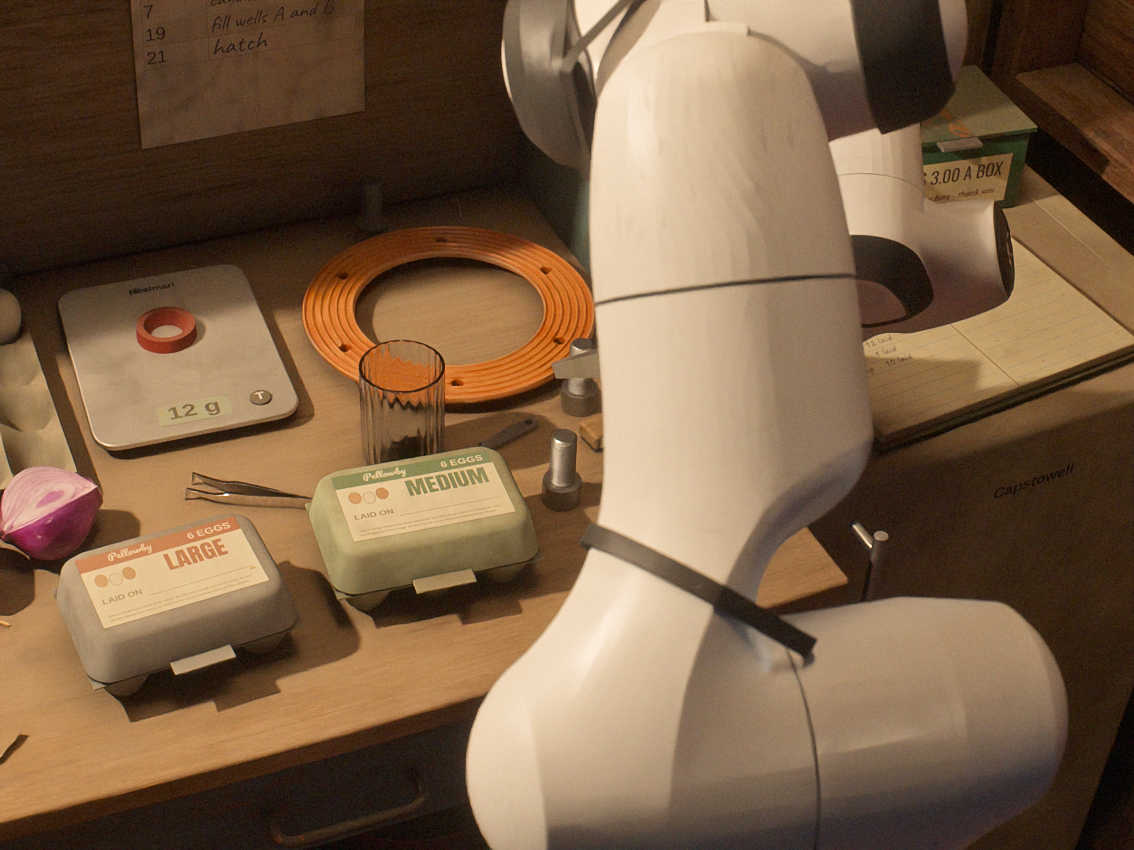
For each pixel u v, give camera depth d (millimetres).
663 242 719
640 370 720
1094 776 1928
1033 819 1911
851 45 804
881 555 1441
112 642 1127
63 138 1524
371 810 1246
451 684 1215
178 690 1179
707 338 708
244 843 1202
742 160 722
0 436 1325
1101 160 1877
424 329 1562
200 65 1553
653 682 678
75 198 1558
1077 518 1634
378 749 1216
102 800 1093
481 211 1730
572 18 822
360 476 1289
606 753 669
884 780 692
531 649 720
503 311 1596
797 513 707
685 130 726
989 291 1241
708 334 708
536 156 1721
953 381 1541
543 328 1548
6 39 1454
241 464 1387
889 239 1178
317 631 1244
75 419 1409
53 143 1522
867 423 738
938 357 1569
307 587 1280
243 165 1626
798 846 689
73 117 1519
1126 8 1941
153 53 1525
